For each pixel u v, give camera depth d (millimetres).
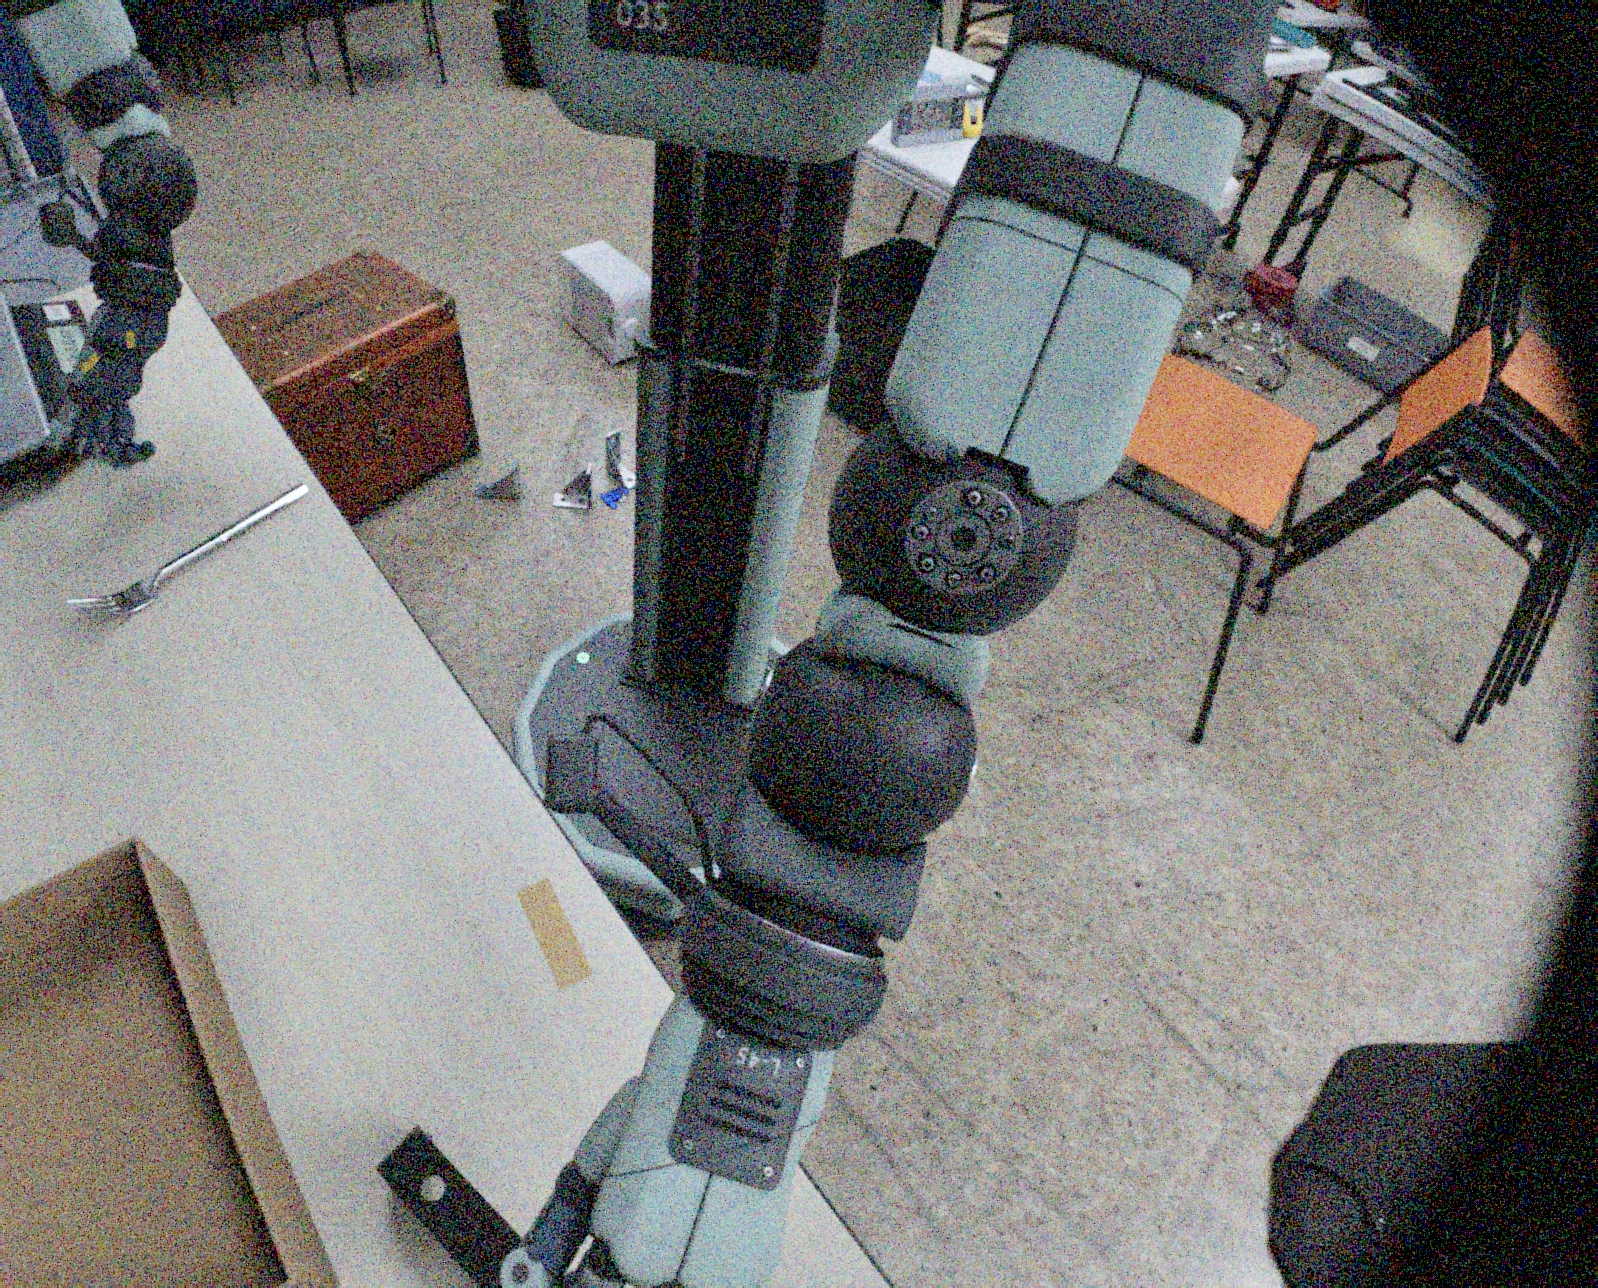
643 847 281
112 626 592
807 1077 243
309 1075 415
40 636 586
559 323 2448
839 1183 1144
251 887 475
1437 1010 1246
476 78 3749
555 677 1374
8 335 758
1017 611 226
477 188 3004
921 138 1494
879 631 234
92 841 490
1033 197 194
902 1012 1290
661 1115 238
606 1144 244
